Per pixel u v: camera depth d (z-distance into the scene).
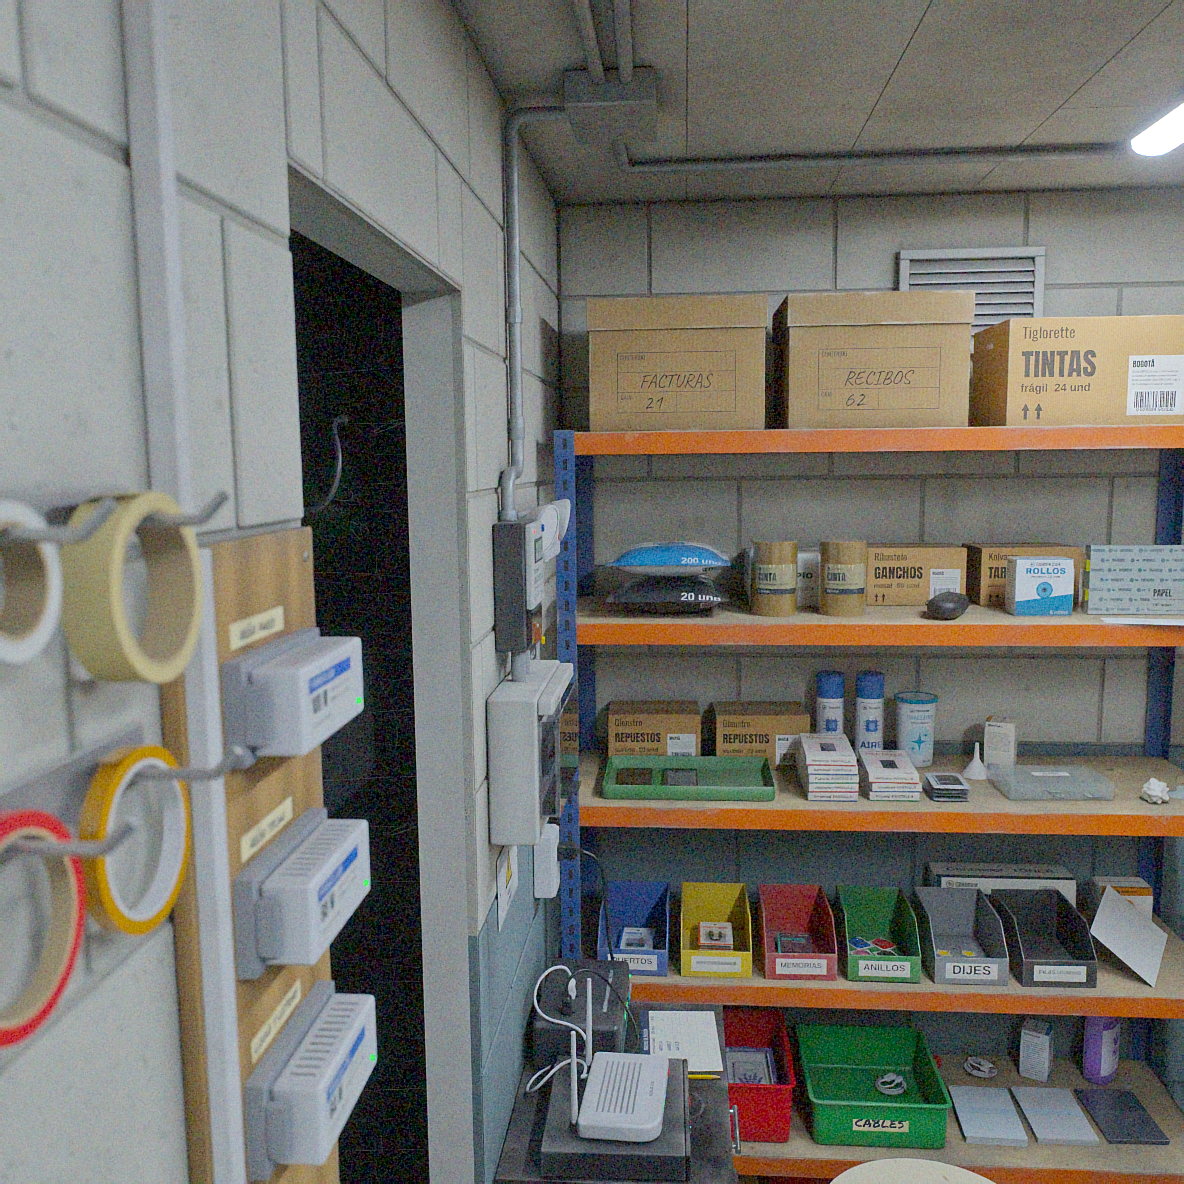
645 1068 1.756
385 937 1.510
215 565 0.624
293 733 0.642
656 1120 1.619
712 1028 2.021
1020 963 2.140
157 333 0.562
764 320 2.031
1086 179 2.236
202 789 0.592
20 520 0.412
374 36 0.992
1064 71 1.603
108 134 0.535
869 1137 2.209
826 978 2.162
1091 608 2.112
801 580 2.271
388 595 1.449
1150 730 2.426
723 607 2.275
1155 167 2.147
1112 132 1.910
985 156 1.994
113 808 0.493
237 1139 0.625
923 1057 2.409
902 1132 2.201
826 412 2.047
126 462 0.551
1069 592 2.093
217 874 0.599
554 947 2.350
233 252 0.681
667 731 2.366
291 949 0.659
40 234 0.477
